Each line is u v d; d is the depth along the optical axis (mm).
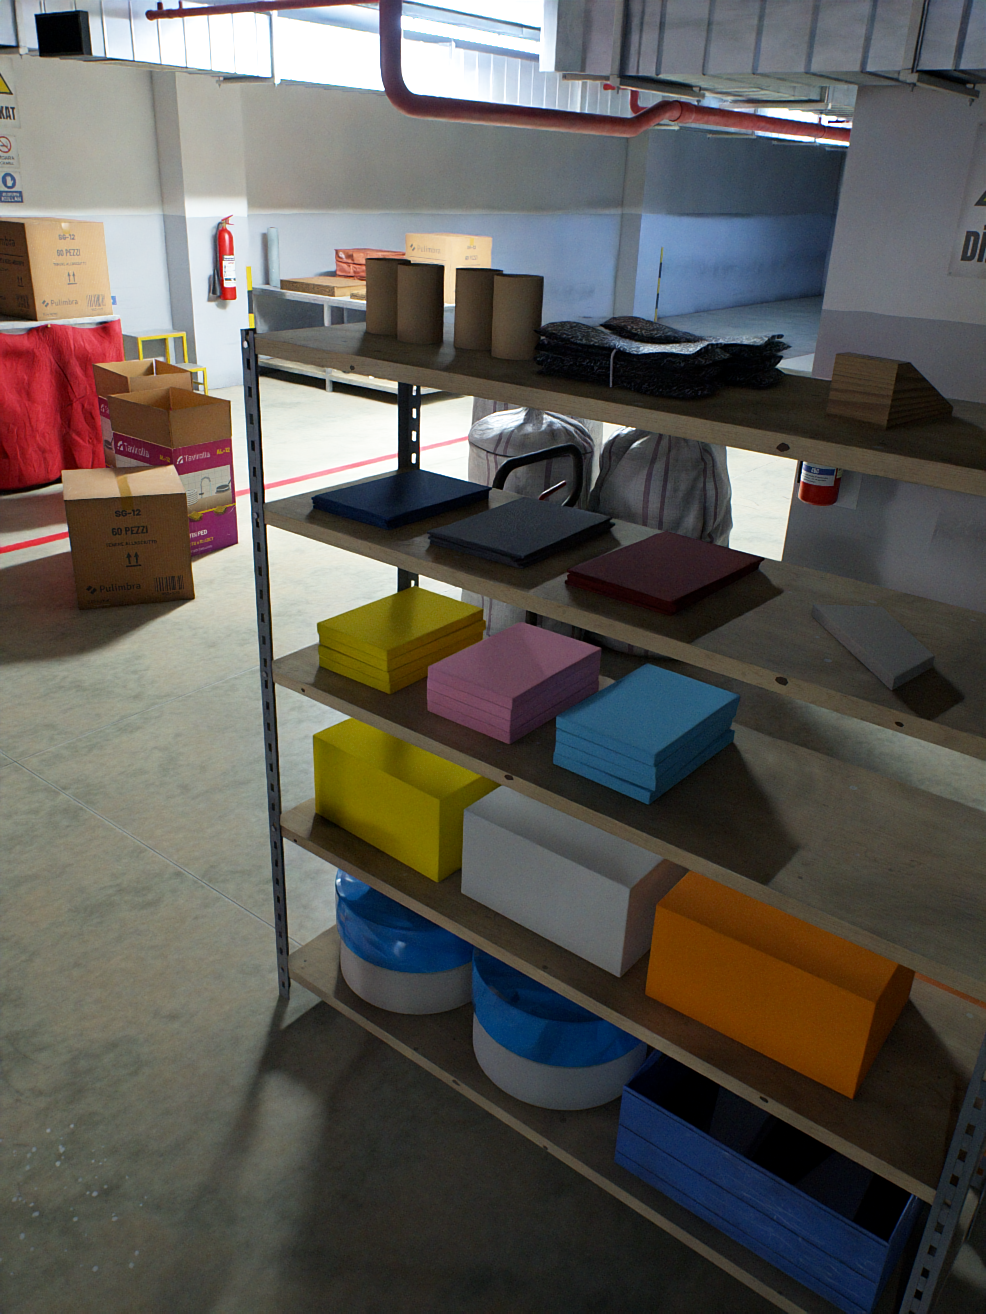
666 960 1834
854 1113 1668
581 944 1963
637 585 1664
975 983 1404
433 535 1886
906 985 1837
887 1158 1593
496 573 1758
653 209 13883
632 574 1710
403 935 2270
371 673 2100
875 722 1379
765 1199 1821
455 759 1908
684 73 3324
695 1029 1819
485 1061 2210
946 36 2855
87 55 4606
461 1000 2393
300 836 2296
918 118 3756
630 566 1745
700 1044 1788
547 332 1627
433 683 1996
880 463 1272
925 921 1508
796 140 11930
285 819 2351
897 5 2904
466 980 2378
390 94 3487
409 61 7094
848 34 3002
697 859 1632
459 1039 2312
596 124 4252
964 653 1532
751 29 3160
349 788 2266
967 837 1709
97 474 4826
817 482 4212
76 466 6415
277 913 2448
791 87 4793
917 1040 1817
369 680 2112
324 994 2433
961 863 1642
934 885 1587
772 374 1649
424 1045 2293
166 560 4711
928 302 3920
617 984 1913
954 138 3705
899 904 1541
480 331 1852
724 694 1932
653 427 1450
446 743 1920
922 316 3948
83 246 6107
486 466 4001
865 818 1748
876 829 1720
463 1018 2370
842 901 1542
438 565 1786
